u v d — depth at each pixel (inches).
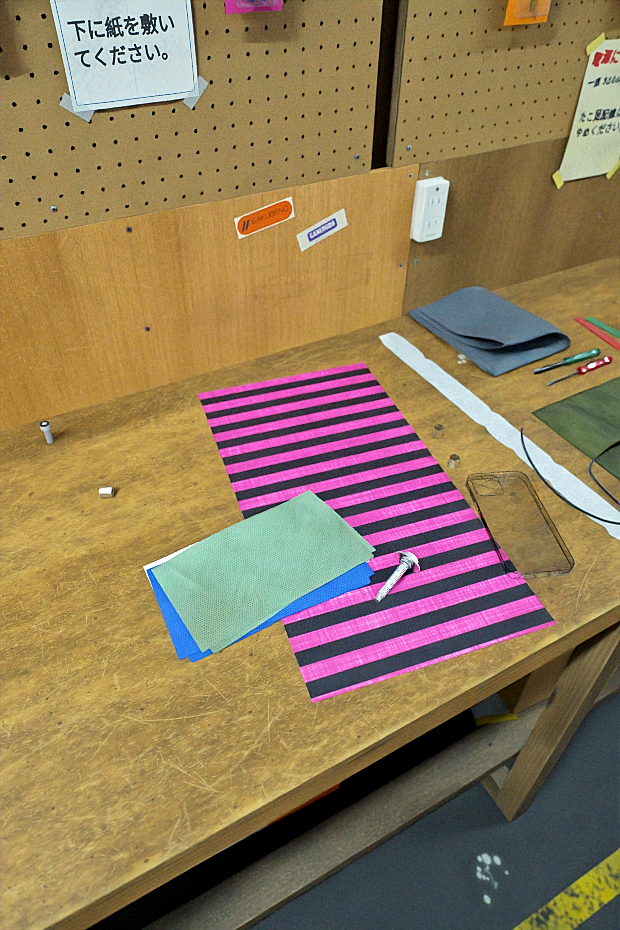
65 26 26.05
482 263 45.95
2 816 20.91
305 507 30.90
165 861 20.05
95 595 27.40
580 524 30.65
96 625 26.30
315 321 41.71
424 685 24.44
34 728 23.09
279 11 29.70
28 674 24.66
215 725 23.22
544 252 48.45
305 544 29.18
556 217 46.81
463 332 42.43
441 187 39.01
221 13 28.60
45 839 20.42
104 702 23.84
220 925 40.30
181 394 38.17
